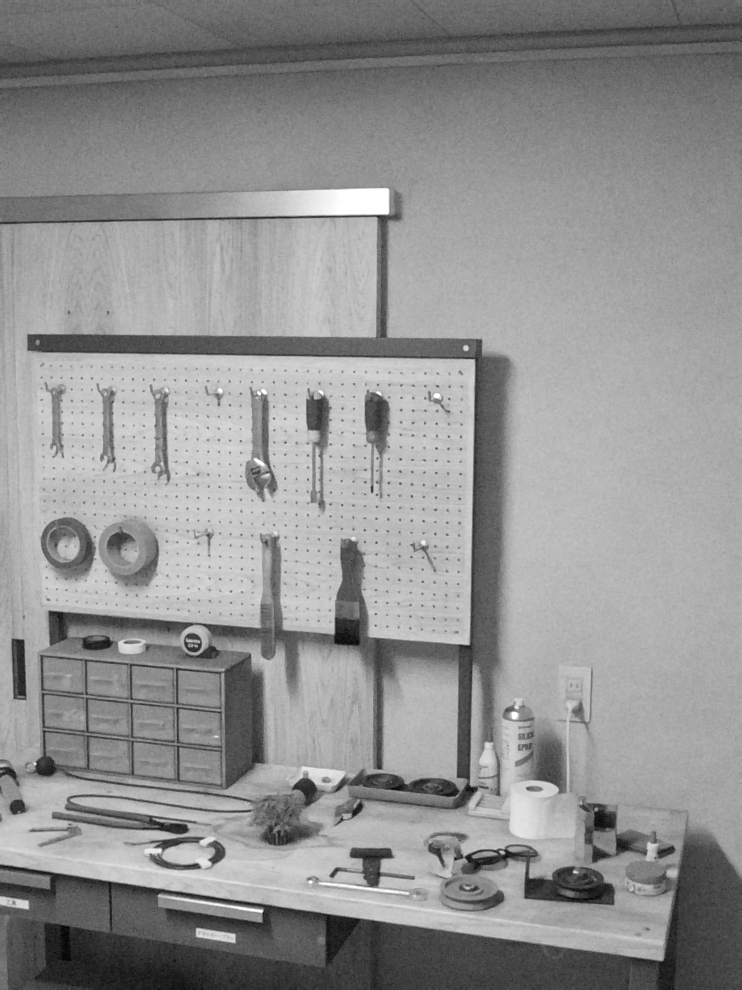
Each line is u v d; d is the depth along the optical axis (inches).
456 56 104.20
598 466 105.63
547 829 97.90
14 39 105.92
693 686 105.66
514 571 108.79
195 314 112.06
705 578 104.28
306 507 108.01
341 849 95.84
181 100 111.99
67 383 112.99
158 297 112.86
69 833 97.81
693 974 108.73
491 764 105.96
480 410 107.87
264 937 90.80
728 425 102.24
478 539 109.33
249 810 102.90
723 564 103.73
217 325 111.60
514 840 97.72
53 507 114.97
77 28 101.89
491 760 106.04
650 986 82.89
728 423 102.22
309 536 108.26
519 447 107.32
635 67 100.78
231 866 92.65
